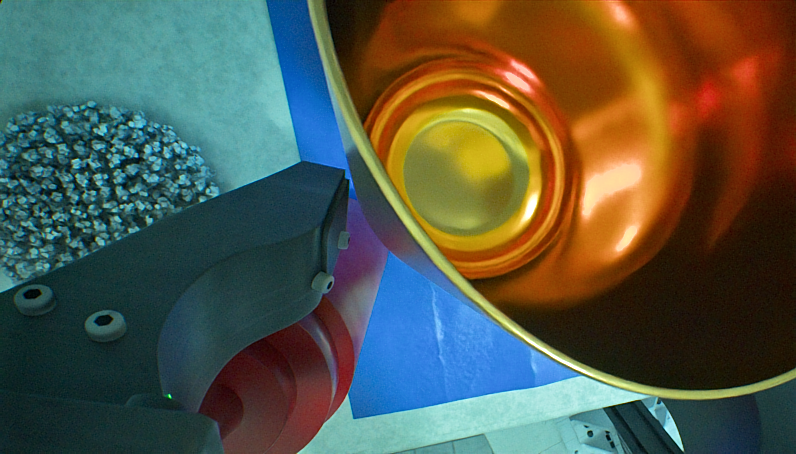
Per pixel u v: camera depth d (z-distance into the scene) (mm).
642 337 73
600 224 133
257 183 90
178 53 234
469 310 303
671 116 112
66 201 233
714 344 66
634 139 125
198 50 235
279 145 255
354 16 71
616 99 125
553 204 158
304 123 254
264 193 89
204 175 237
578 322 84
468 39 127
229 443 112
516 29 122
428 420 318
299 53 245
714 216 97
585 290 107
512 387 323
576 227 143
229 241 77
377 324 292
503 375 320
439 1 104
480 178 155
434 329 301
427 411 316
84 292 63
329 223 91
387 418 311
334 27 53
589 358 53
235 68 241
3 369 52
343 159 263
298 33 243
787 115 87
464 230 154
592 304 97
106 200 233
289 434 124
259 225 82
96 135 225
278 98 249
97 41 225
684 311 80
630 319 83
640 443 730
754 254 83
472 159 154
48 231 225
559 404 338
